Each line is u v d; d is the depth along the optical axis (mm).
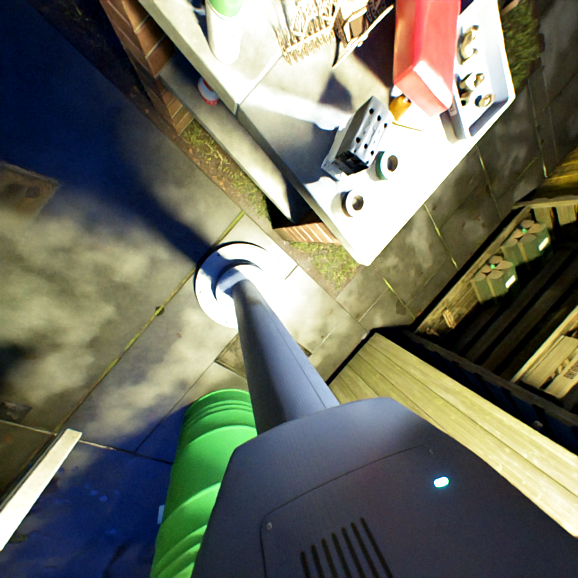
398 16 307
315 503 156
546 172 1806
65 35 767
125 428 1274
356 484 166
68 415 1153
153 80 625
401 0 301
